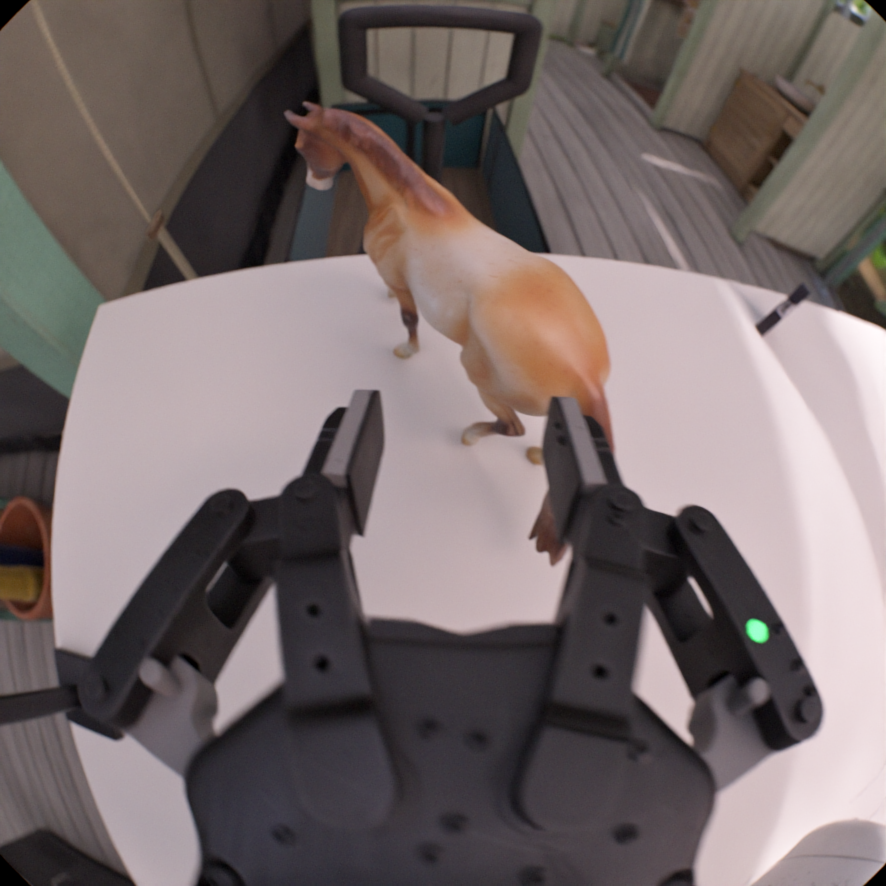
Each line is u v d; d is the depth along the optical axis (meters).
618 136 1.765
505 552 0.226
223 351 0.254
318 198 0.839
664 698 0.200
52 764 0.557
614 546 0.071
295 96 1.332
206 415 0.238
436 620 0.211
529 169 1.520
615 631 0.052
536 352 0.130
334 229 1.009
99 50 0.209
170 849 0.126
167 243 0.453
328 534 0.073
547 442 0.118
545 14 0.649
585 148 1.665
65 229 0.333
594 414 0.135
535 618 0.215
